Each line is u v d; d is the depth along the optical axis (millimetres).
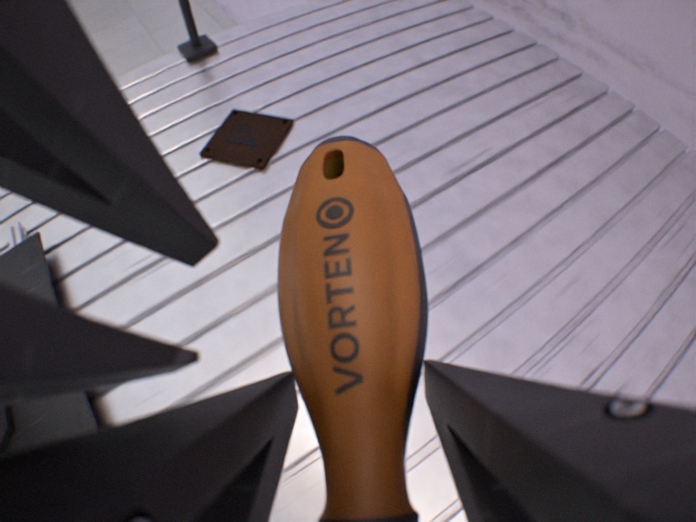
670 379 386
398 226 92
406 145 571
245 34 751
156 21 2477
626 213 505
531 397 54
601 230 505
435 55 694
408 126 596
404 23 757
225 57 708
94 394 396
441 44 714
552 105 621
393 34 746
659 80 639
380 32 738
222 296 453
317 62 696
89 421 353
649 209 508
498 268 465
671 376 387
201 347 422
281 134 578
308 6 805
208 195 539
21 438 339
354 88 643
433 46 710
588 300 440
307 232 90
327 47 712
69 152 54
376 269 83
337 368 77
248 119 598
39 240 468
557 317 431
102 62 54
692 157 565
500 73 666
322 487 349
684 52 570
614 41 676
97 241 497
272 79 668
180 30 2375
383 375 78
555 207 511
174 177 64
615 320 426
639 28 618
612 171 561
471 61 685
